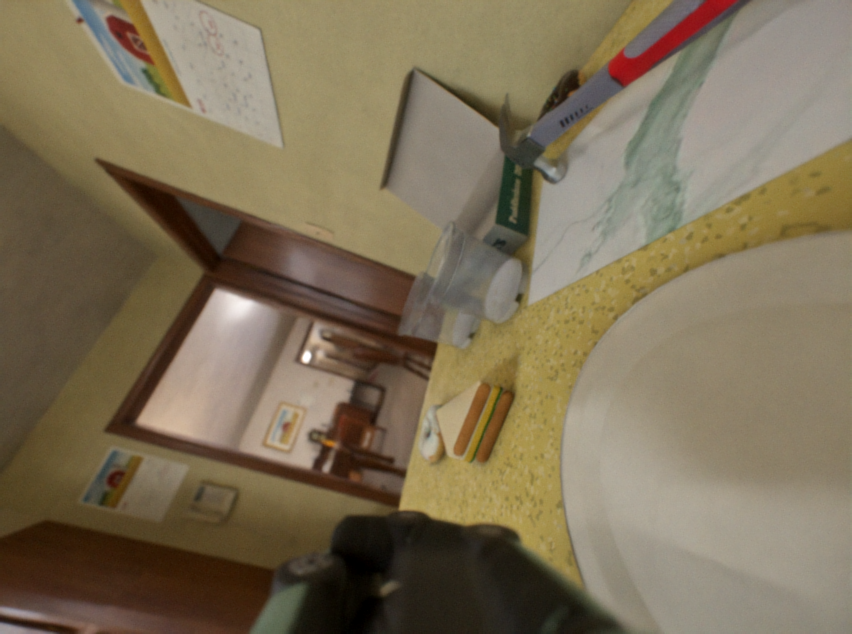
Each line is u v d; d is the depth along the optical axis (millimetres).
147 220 1516
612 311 241
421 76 542
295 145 790
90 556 1334
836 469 109
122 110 846
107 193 1357
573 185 365
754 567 120
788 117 167
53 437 1605
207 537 1621
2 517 1415
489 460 339
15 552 1233
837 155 142
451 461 433
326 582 106
